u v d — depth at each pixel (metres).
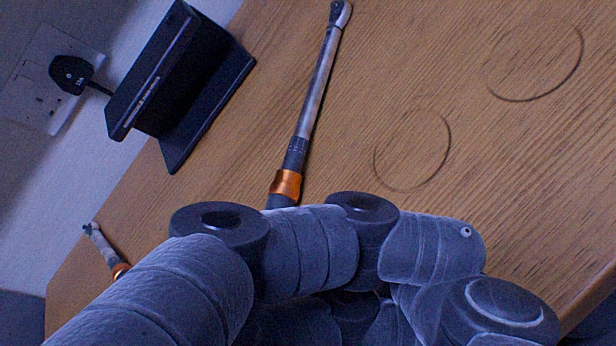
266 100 0.542
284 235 0.111
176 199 0.604
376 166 0.384
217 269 0.092
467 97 0.347
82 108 0.695
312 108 0.449
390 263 0.124
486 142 0.322
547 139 0.293
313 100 0.451
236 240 0.101
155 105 0.665
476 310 0.111
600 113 0.276
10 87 0.633
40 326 0.789
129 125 0.591
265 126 0.523
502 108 0.323
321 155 0.438
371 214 0.126
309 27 0.537
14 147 0.686
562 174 0.278
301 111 0.451
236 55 0.615
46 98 0.659
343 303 0.137
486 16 0.363
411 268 0.124
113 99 0.633
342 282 0.122
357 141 0.411
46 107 0.665
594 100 0.281
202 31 0.635
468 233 0.125
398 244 0.124
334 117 0.445
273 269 0.108
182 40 0.561
